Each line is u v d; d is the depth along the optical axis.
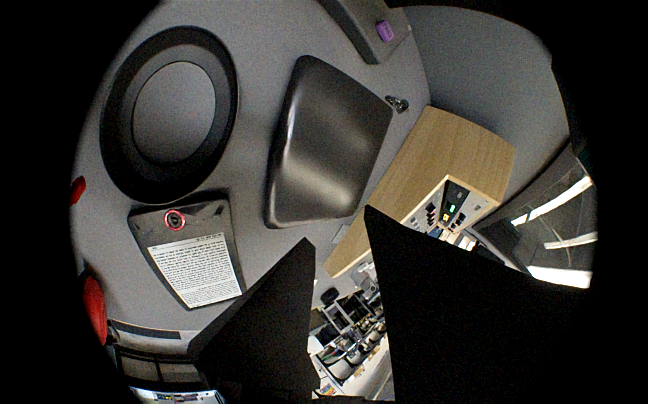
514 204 0.228
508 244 0.478
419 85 0.190
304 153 0.130
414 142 0.238
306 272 0.074
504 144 0.131
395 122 0.207
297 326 0.056
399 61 0.140
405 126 0.229
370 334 4.630
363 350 3.588
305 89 0.096
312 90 0.100
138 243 0.056
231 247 0.136
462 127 0.184
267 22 0.052
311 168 0.144
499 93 0.094
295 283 0.066
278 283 0.058
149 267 0.075
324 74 0.096
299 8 0.053
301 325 0.058
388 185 0.255
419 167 0.227
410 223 0.289
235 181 0.117
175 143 0.065
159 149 0.056
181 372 0.661
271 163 0.120
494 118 0.142
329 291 0.403
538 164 0.094
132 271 0.055
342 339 3.640
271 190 0.132
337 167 0.164
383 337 4.296
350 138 0.152
